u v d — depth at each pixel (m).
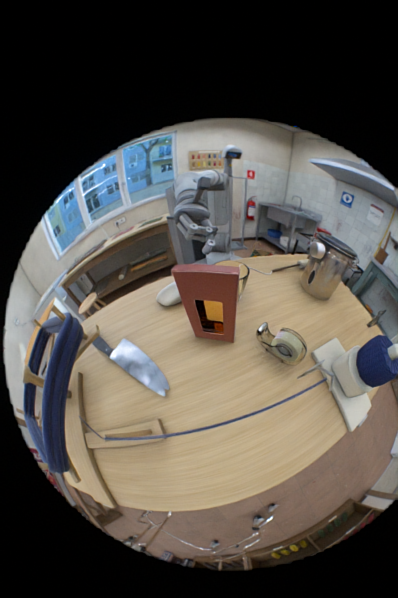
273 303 0.333
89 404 0.191
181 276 0.146
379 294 1.004
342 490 0.432
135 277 1.361
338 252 0.206
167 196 0.328
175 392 0.228
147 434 0.164
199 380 0.240
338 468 0.592
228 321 0.215
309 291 0.353
